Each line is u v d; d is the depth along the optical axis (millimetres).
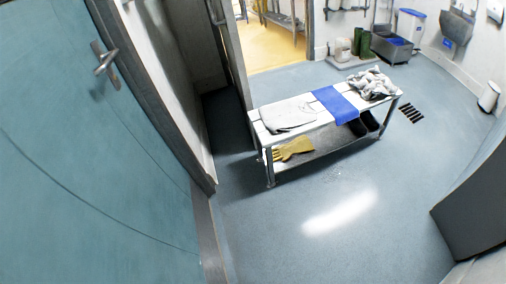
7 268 55
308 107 966
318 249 867
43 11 184
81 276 165
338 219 951
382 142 1213
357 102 929
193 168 985
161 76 813
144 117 645
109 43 449
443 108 1249
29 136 163
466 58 1208
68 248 171
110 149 386
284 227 997
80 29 323
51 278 113
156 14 1002
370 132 1133
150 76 658
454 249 507
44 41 201
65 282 131
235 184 1252
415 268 596
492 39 650
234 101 1865
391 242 759
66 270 145
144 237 388
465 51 1183
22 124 151
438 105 1291
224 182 1278
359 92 959
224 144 1511
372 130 1139
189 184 930
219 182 1285
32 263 97
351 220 924
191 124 1201
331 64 2011
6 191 101
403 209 856
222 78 2014
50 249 138
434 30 1583
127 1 476
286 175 1224
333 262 796
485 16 609
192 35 1613
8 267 58
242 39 3045
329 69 1973
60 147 229
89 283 171
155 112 687
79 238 202
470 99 1201
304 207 1052
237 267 886
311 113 926
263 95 1844
